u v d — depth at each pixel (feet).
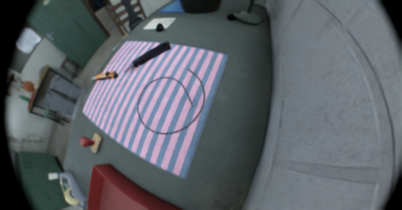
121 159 0.731
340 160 0.182
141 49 1.133
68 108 2.623
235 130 0.833
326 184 0.195
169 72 1.002
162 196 0.652
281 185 0.442
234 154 0.773
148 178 0.696
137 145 0.778
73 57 3.321
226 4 1.603
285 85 0.770
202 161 0.757
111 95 0.927
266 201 0.480
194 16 1.385
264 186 0.590
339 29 0.212
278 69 0.961
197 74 0.992
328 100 0.315
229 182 0.703
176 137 0.809
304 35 0.528
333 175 0.187
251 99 0.918
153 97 0.916
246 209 0.615
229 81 0.973
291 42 0.732
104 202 0.545
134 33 1.293
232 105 0.899
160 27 1.181
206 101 0.905
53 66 2.452
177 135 0.814
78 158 0.671
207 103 0.899
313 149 0.338
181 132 0.822
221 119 0.861
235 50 1.110
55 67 2.633
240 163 0.750
